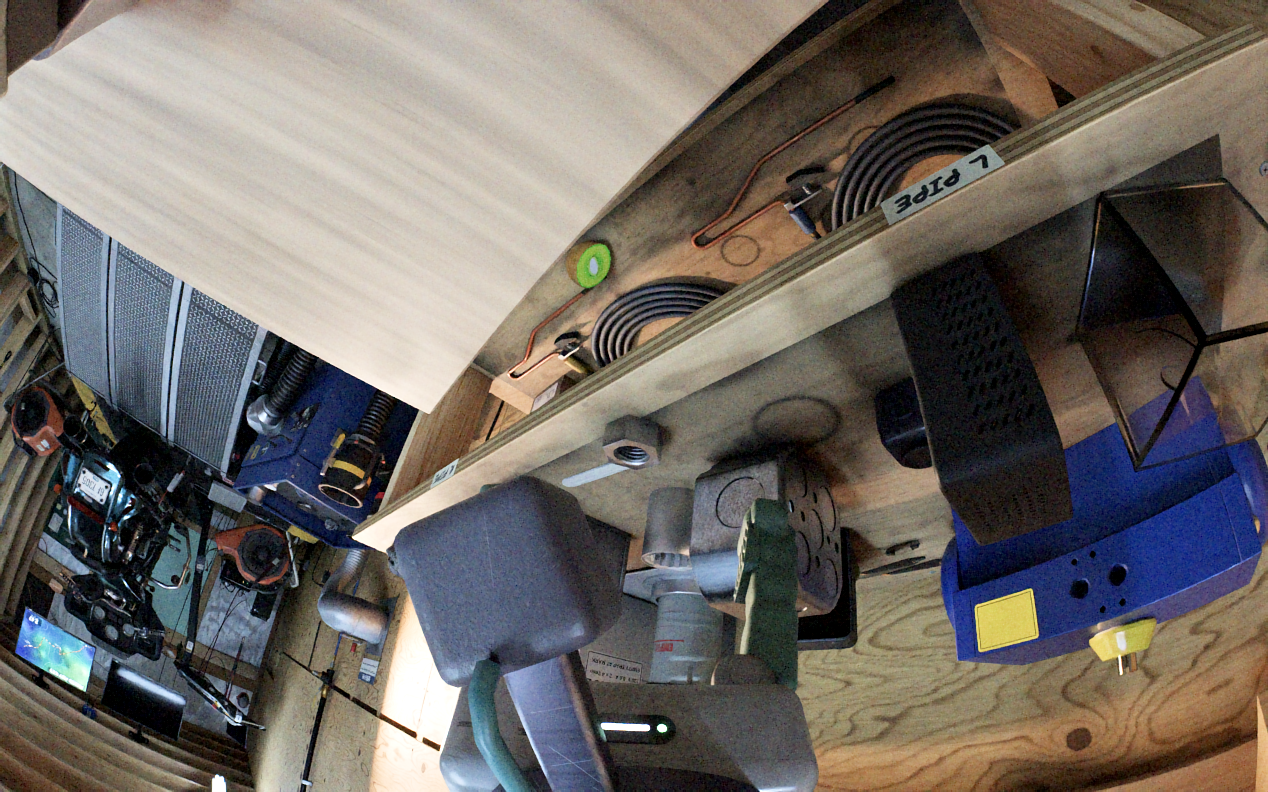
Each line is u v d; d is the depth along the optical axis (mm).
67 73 92
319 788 1406
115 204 162
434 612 59
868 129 411
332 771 1376
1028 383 120
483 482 382
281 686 2834
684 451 304
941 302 160
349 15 106
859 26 330
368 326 228
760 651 140
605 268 585
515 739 95
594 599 62
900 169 430
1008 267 162
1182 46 86
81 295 1224
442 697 1056
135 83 110
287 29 107
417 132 142
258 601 3698
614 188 156
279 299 217
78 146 127
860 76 369
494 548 61
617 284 629
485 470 364
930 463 214
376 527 541
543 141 144
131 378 1572
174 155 143
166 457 2153
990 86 337
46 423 1831
